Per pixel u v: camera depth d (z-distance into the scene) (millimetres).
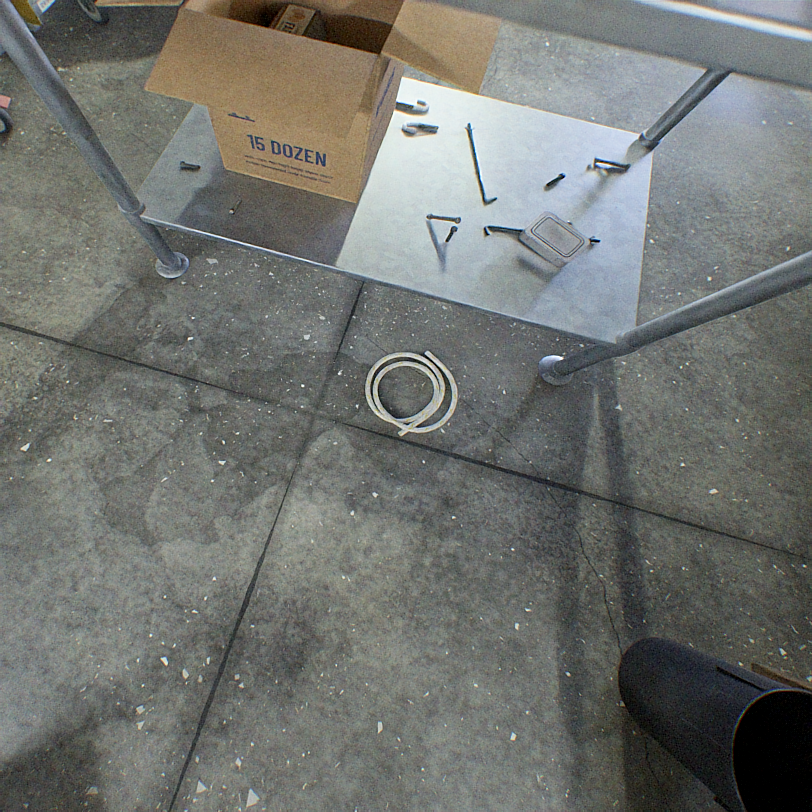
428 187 949
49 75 582
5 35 518
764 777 722
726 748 622
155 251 1038
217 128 824
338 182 875
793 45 279
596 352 902
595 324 847
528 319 845
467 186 954
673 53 302
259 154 861
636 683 813
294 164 860
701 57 300
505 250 899
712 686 696
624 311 861
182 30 604
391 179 952
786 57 286
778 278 549
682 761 713
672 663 782
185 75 594
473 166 975
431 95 1048
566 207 946
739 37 283
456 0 309
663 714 739
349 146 771
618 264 900
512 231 917
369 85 642
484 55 633
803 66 288
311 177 883
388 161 969
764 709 767
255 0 807
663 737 743
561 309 856
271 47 598
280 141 809
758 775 729
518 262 890
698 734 668
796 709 713
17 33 522
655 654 824
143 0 625
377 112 741
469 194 947
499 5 304
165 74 594
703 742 658
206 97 588
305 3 827
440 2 313
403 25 613
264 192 924
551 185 966
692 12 277
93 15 1433
